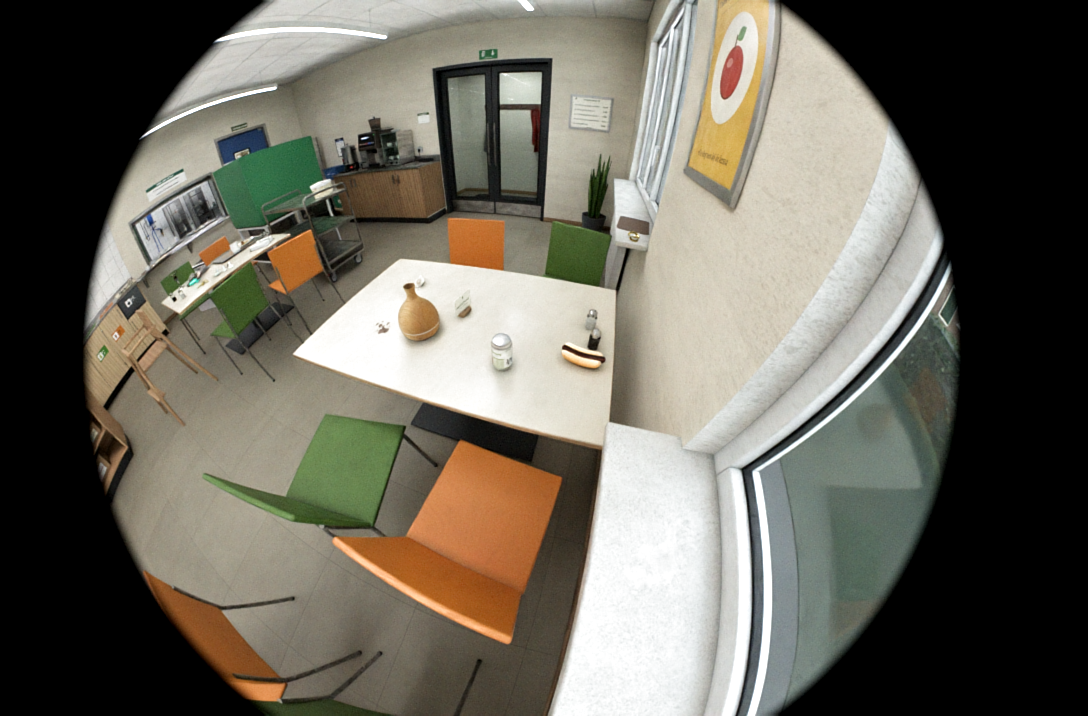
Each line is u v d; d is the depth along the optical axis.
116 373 1.303
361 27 1.347
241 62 1.158
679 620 0.291
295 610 0.763
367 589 0.904
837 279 0.197
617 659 0.262
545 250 3.163
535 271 2.784
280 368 1.781
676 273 0.758
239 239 3.179
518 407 0.762
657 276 0.978
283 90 2.703
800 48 0.137
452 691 0.645
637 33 1.833
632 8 1.435
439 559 0.640
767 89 0.251
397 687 0.625
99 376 1.011
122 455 0.848
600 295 1.171
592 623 0.303
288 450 1.330
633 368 1.106
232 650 0.280
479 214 4.151
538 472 0.899
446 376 0.835
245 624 0.624
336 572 0.931
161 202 1.713
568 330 0.998
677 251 0.772
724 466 0.437
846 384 0.226
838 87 0.110
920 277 0.106
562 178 3.401
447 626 0.838
